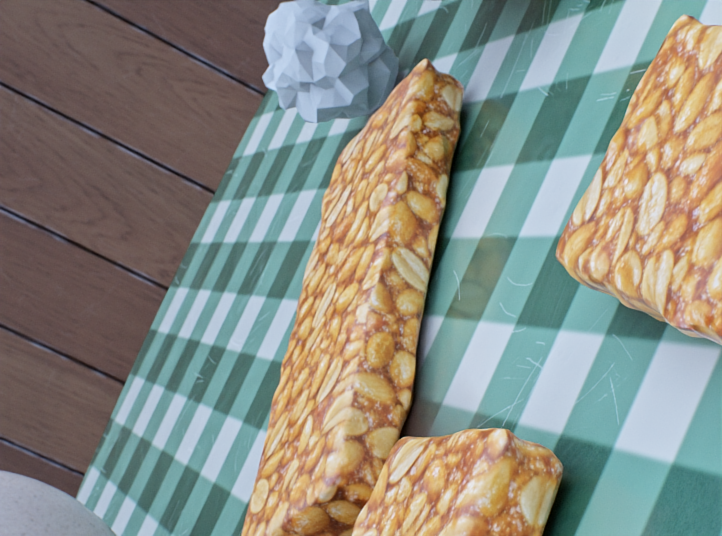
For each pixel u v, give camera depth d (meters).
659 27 0.287
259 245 0.486
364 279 0.325
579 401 0.248
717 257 0.199
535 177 0.308
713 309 0.195
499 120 0.342
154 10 1.619
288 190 0.485
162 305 0.578
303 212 0.456
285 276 0.442
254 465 0.386
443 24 0.416
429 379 0.309
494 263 0.306
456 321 0.310
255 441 0.394
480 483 0.231
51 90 1.632
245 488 0.384
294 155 0.500
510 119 0.336
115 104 1.646
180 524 0.421
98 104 1.644
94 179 1.668
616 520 0.221
